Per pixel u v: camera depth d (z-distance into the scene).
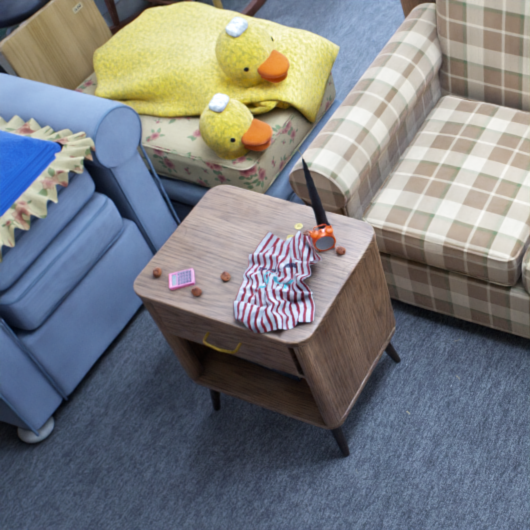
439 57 2.603
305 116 2.694
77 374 2.431
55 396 2.377
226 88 2.577
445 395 2.441
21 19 2.678
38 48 2.713
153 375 2.541
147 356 2.586
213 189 2.206
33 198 2.096
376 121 2.367
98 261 2.407
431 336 2.574
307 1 3.741
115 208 2.400
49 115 2.292
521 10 2.405
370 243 2.065
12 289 2.168
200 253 2.068
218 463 2.345
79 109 2.284
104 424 2.444
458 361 2.512
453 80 2.651
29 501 2.305
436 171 2.402
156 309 2.041
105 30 2.936
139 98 2.649
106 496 2.302
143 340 2.625
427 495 2.252
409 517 2.216
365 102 2.384
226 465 2.340
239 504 2.266
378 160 2.427
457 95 2.683
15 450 2.407
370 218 2.329
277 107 2.653
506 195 2.334
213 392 2.376
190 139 2.569
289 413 2.213
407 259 2.398
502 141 2.468
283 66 2.501
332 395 2.102
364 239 2.067
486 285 2.336
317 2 3.731
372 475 2.297
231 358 2.333
